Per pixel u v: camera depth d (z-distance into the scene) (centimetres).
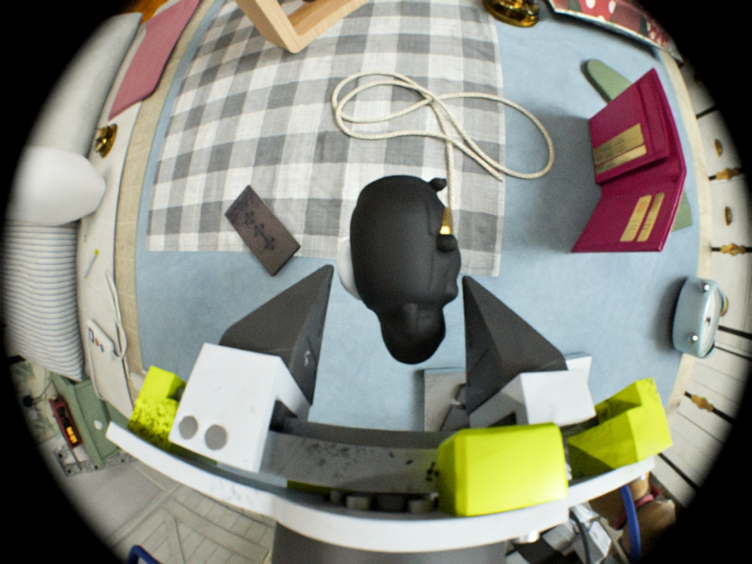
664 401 22.3
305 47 25.3
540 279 24.6
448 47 23.0
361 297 10.7
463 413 24.4
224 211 28.6
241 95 27.1
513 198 24.2
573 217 23.4
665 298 21.7
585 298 23.9
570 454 5.8
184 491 112.6
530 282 24.7
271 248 27.1
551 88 21.9
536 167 23.5
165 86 30.4
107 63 26.9
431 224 9.3
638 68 18.1
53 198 20.4
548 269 24.3
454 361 26.5
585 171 22.5
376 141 25.5
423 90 23.2
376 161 25.7
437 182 10.1
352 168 26.1
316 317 9.0
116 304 33.7
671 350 21.8
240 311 29.5
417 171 25.3
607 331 23.7
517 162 23.8
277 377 5.5
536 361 6.8
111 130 30.9
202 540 80.7
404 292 9.1
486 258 25.1
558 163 23.0
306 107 26.1
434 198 9.8
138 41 30.3
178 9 26.4
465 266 25.5
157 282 31.6
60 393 42.3
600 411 5.7
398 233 8.9
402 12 23.0
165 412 5.1
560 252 24.0
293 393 6.7
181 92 28.4
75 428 41.0
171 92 28.9
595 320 23.9
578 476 5.0
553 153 22.6
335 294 27.6
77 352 38.3
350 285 11.4
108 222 33.5
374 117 25.3
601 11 13.8
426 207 9.2
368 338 27.6
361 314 27.4
